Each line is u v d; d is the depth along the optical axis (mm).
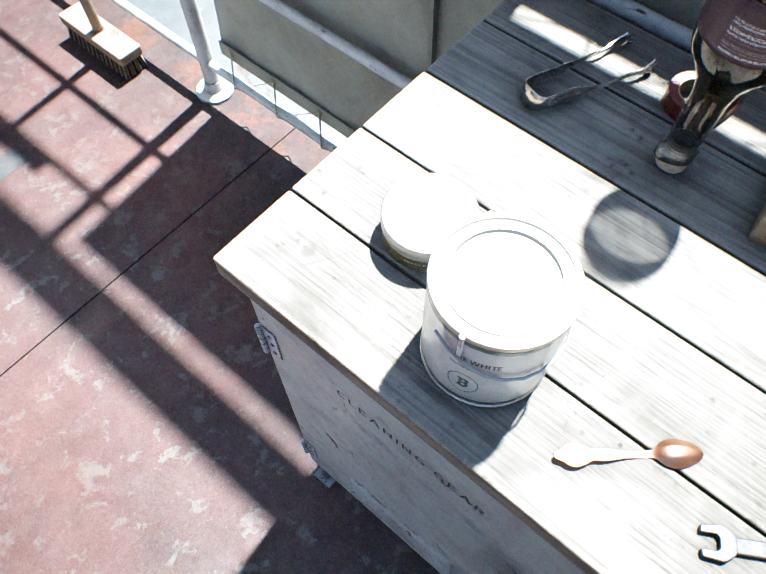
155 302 1481
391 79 1202
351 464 976
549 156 676
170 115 1739
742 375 566
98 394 1381
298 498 1280
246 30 1512
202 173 1649
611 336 582
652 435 541
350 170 670
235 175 1645
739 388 559
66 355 1423
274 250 626
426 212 604
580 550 500
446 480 657
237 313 1467
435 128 695
